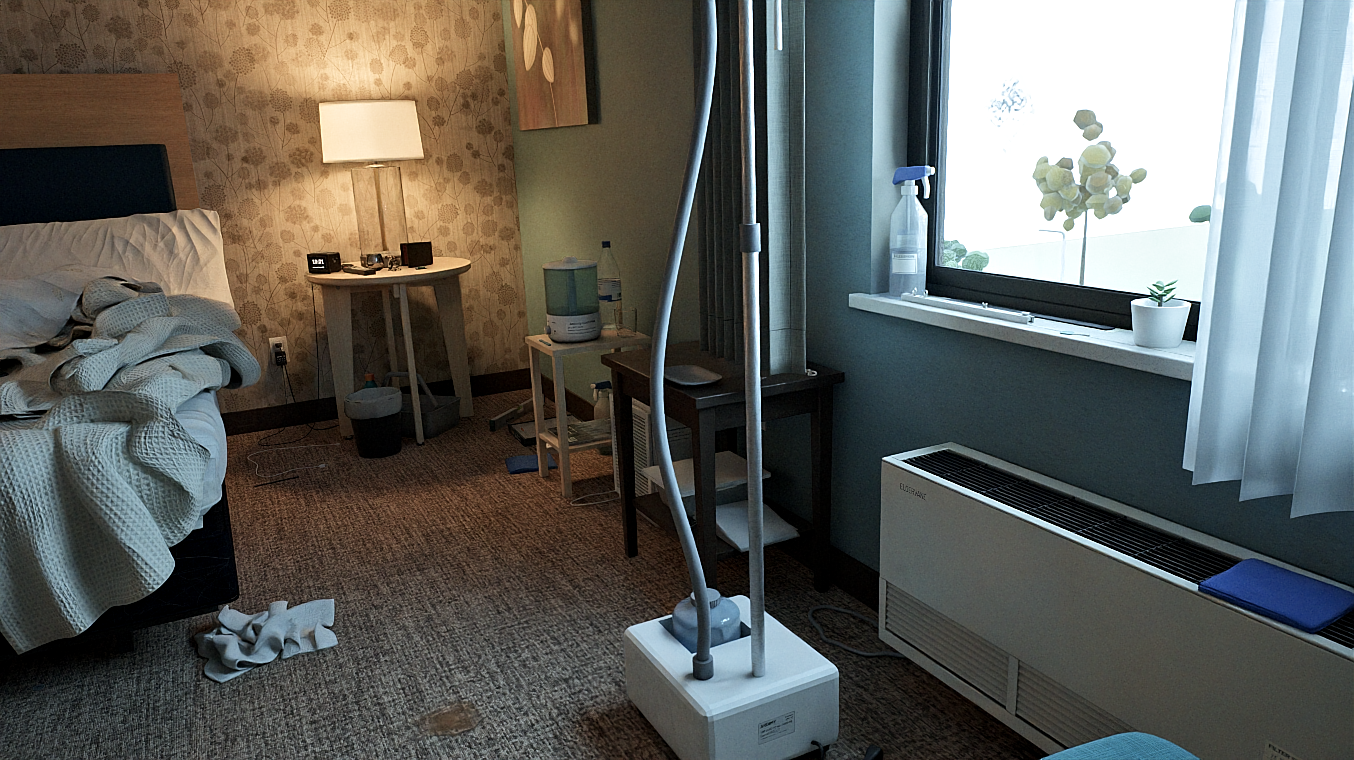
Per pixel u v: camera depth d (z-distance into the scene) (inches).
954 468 71.89
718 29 81.55
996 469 72.22
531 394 178.95
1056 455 69.49
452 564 106.68
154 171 143.41
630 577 101.69
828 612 92.50
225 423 159.12
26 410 81.69
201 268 141.96
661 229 122.66
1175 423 60.35
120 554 76.03
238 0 147.34
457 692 81.41
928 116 81.22
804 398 90.35
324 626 92.62
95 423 78.86
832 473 96.02
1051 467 70.10
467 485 131.67
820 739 69.31
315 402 165.21
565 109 142.21
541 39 146.72
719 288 87.17
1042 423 70.22
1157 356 59.26
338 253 147.97
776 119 76.71
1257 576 51.61
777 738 67.28
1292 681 47.23
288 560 109.51
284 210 156.79
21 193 136.25
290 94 153.52
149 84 142.61
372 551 111.05
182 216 144.63
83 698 82.82
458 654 87.55
